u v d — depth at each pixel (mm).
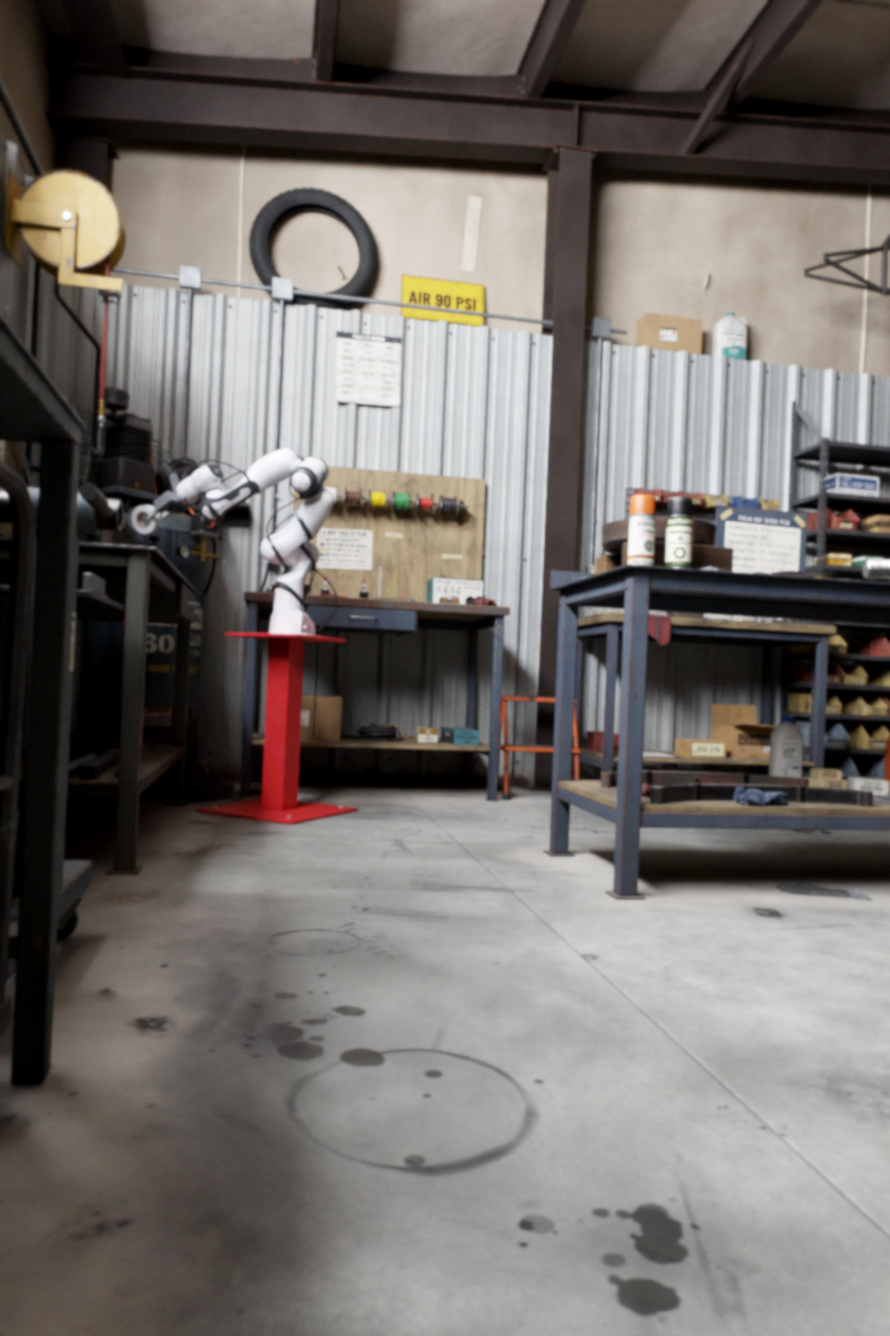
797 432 5034
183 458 4030
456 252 4833
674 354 4926
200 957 1667
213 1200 900
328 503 3358
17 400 983
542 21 4357
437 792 4324
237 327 4480
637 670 2290
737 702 4989
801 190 5237
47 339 3853
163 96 4317
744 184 5167
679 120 4825
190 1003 1433
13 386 934
